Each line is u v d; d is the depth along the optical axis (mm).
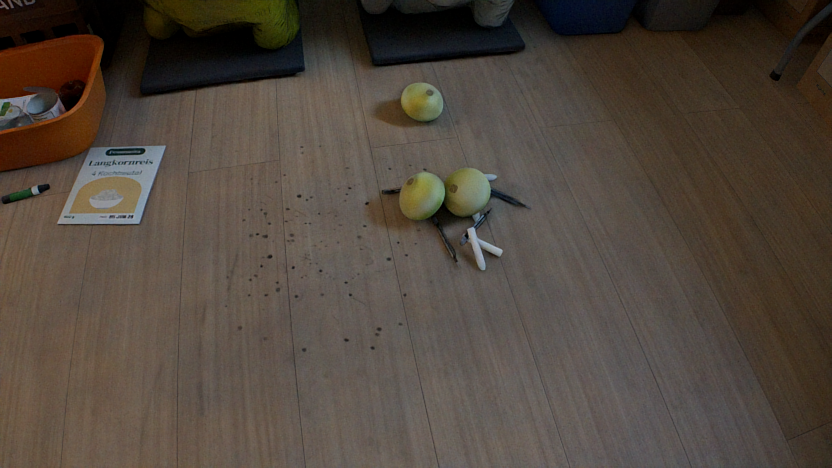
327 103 1181
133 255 921
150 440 731
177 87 1172
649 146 1146
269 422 761
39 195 994
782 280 946
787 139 1193
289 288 898
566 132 1158
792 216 1044
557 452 751
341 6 1425
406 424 770
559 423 778
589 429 773
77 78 1168
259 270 917
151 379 787
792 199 1074
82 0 1098
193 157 1069
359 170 1065
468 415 782
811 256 983
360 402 787
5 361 781
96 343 816
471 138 1132
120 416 748
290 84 1217
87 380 777
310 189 1030
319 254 942
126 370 793
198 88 1200
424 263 940
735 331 878
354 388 800
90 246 928
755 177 1107
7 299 850
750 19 1530
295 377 805
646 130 1177
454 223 996
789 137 1198
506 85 1245
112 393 768
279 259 932
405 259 944
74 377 778
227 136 1109
